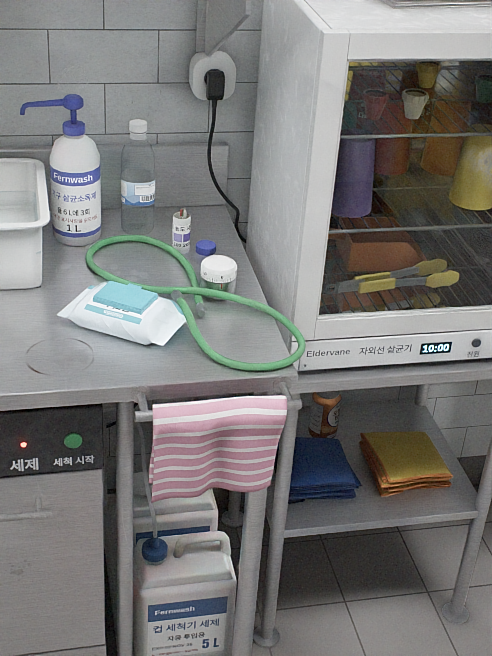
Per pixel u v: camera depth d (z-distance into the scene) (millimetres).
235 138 2003
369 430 2323
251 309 1720
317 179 1614
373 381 1840
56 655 1830
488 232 2009
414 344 1837
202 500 2034
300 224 1679
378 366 1866
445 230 2167
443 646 2214
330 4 1621
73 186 1801
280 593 2313
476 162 1778
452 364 1888
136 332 1583
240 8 1572
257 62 1928
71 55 1849
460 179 1808
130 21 1838
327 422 2239
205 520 2044
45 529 1659
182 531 2046
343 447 2264
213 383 1542
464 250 2118
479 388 2495
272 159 1837
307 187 1621
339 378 1826
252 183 2009
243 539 1782
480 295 1961
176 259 1852
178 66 1901
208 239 1927
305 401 2403
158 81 1908
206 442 1501
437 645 2215
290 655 2167
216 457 1536
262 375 1557
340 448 2204
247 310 1716
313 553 2426
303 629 2229
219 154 1992
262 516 1750
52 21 1810
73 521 1662
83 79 1877
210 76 1860
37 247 1688
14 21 1796
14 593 1722
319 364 1816
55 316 1662
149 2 1827
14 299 1699
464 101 1900
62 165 1783
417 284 1917
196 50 1887
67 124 1781
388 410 2392
